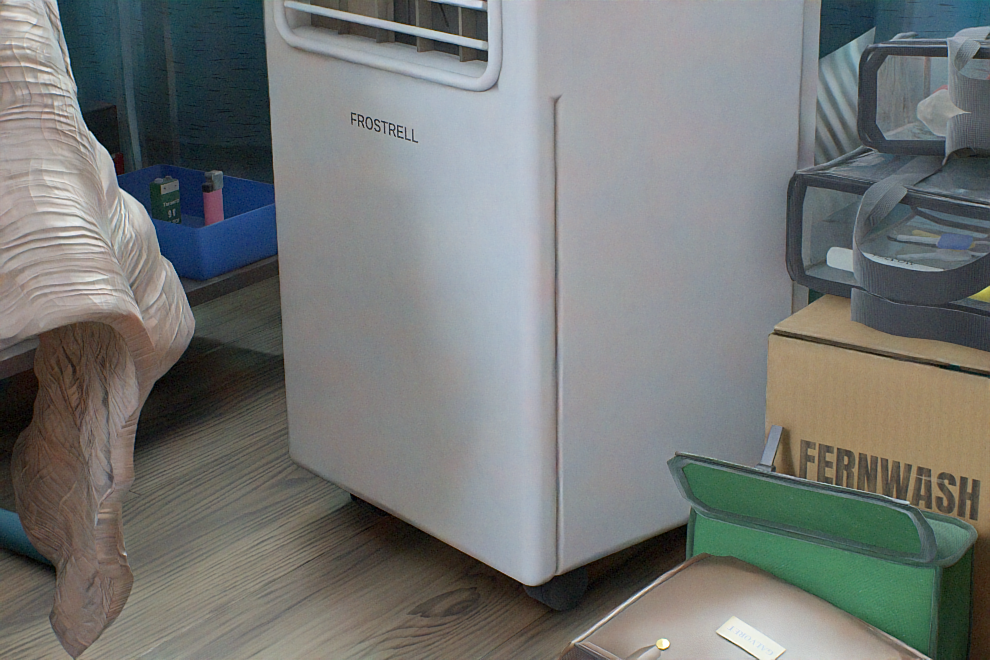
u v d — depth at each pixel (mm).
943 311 1201
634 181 1295
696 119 1319
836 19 1641
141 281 1207
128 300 1004
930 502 1291
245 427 1750
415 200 1329
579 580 1400
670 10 1277
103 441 1098
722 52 1320
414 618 1394
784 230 1411
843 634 1138
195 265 1672
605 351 1317
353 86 1356
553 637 1364
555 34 1214
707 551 1280
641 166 1295
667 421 1378
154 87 2166
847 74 1540
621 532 1375
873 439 1303
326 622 1390
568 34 1221
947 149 1232
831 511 1195
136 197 1860
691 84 1308
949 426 1266
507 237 1258
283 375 1878
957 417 1261
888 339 1292
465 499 1364
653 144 1298
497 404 1309
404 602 1418
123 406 1066
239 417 1774
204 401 1814
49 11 1049
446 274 1321
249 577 1460
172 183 1819
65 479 1171
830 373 1307
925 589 1205
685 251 1346
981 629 1295
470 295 1305
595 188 1272
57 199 991
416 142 1312
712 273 1370
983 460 1259
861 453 1311
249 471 1654
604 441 1340
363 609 1408
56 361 1129
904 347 1277
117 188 1204
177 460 1679
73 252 985
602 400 1328
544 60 1213
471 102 1256
